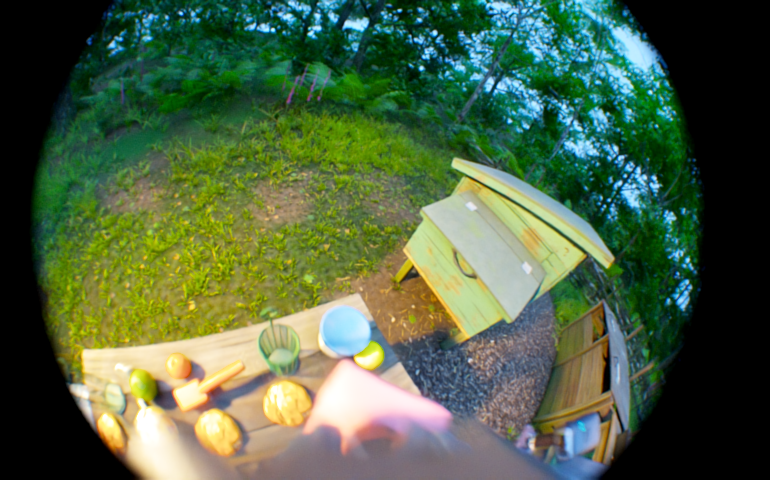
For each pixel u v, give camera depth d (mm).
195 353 297
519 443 151
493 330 1550
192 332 783
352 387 96
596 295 2149
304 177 2192
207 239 1237
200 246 1173
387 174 3009
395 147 3716
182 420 170
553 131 12329
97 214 728
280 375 351
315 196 2052
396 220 2245
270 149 2448
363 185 2541
